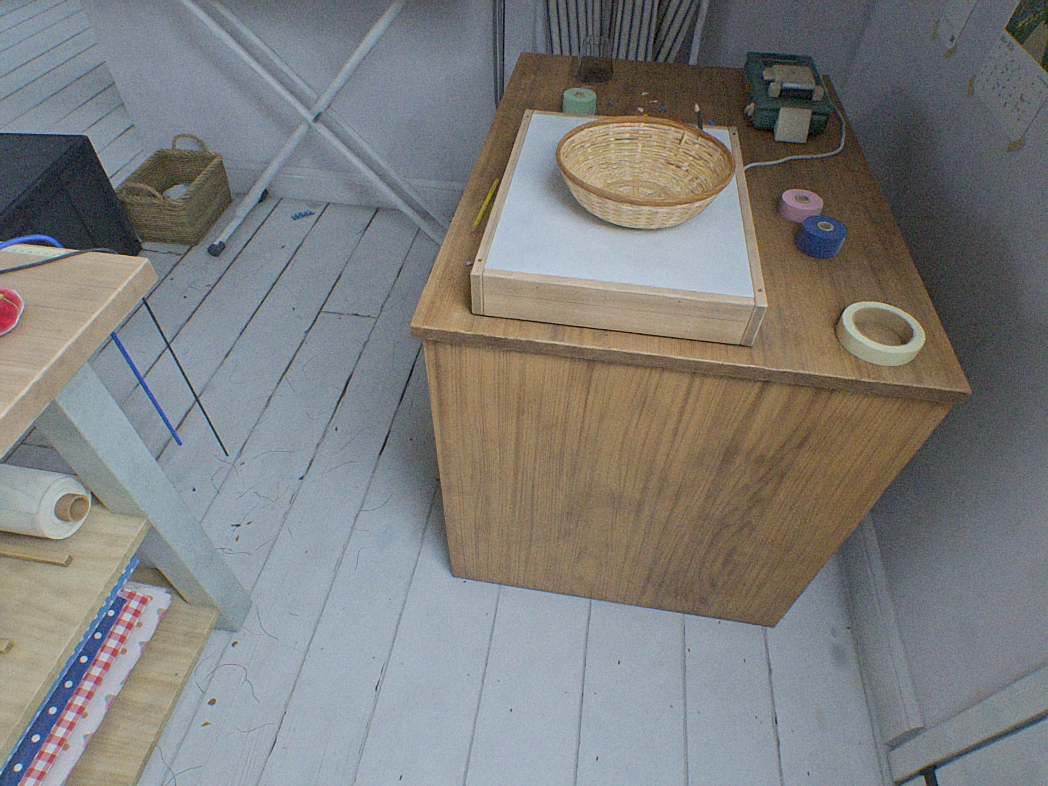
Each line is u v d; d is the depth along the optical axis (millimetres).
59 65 3405
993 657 980
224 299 2102
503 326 864
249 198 2284
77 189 1948
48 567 947
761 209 1075
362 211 2475
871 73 1731
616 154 987
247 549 1486
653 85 1420
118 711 1126
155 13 2101
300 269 2218
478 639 1352
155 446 1686
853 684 1300
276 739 1216
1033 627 907
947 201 1273
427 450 1691
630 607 1404
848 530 1069
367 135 2301
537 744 1217
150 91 2309
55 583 930
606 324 848
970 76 1247
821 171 1166
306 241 2333
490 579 1420
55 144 1932
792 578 1211
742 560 1192
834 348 844
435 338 874
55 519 946
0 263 715
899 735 1176
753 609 1327
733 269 835
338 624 1369
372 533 1520
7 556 952
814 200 1050
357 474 1635
